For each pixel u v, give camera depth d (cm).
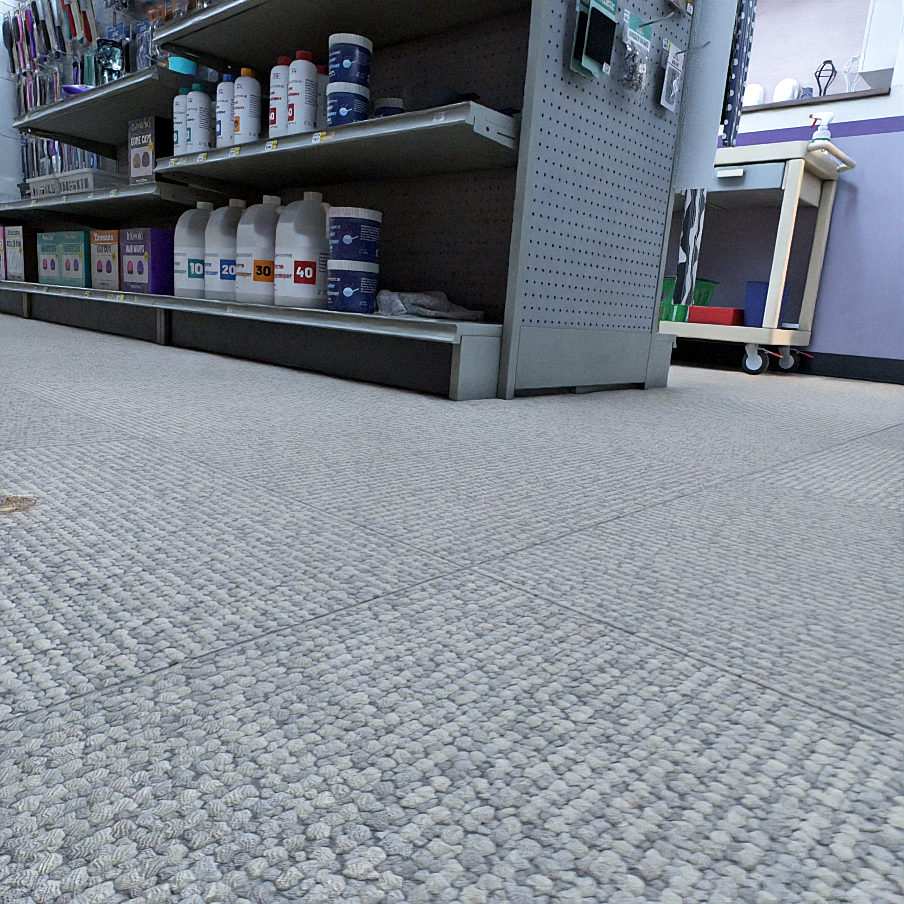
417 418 110.0
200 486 63.1
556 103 134.9
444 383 137.6
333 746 27.8
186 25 182.5
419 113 131.8
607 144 150.0
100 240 245.2
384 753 27.6
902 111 276.3
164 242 220.0
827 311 301.4
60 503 55.4
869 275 289.5
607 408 139.7
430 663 34.9
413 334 136.8
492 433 101.5
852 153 289.3
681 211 340.1
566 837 23.9
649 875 22.5
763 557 55.0
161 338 213.2
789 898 22.0
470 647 36.8
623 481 77.4
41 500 55.8
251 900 20.5
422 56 182.5
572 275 149.9
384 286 201.0
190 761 26.3
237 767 26.2
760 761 28.9
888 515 71.1
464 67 173.6
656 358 190.0
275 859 22.1
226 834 22.9
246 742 27.7
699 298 308.9
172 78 201.8
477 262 177.0
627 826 24.6
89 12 303.2
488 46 168.1
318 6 166.8
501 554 51.2
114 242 237.3
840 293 297.4
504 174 168.7
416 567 47.5
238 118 175.7
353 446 85.3
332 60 150.2
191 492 61.0
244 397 118.5
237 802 24.4
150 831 22.8
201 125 191.9
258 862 21.9
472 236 177.3
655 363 190.2
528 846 23.4
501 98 167.0
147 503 57.0
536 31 127.3
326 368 162.3
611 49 135.4
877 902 22.1
